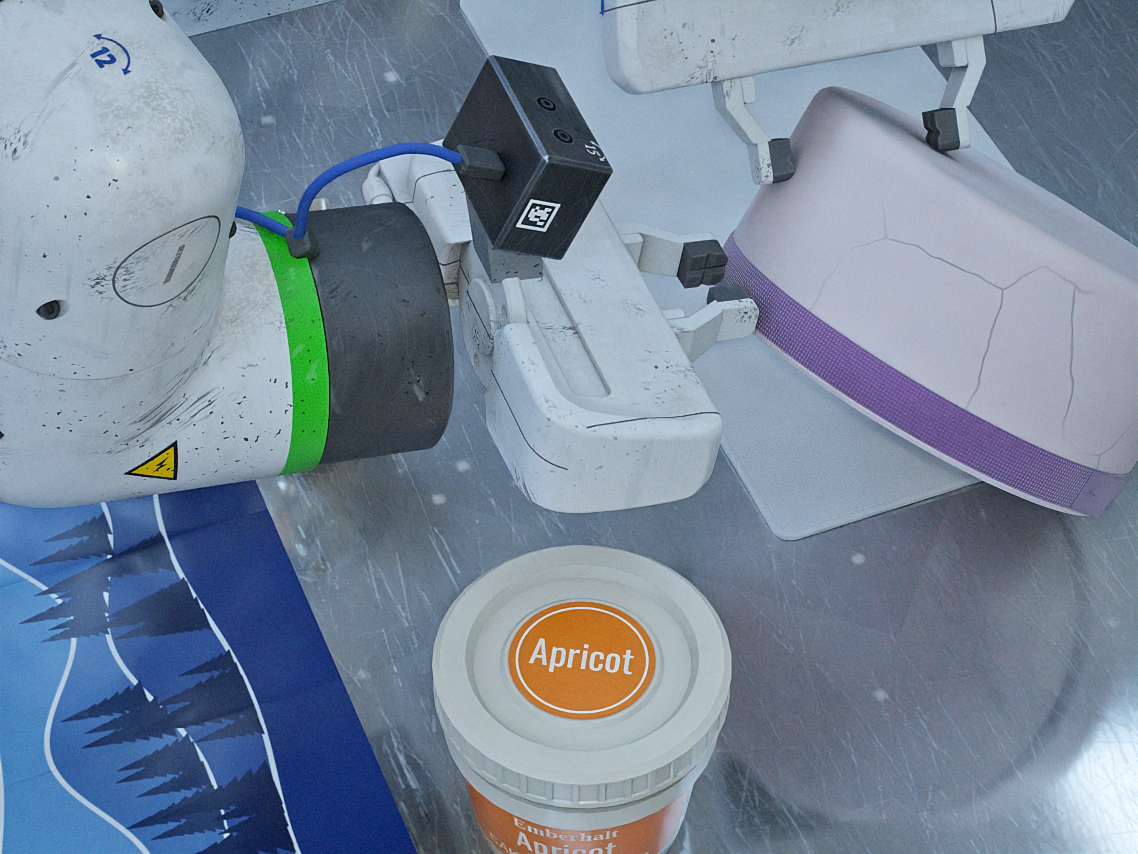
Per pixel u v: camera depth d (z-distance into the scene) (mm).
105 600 1197
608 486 1030
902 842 1115
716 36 1102
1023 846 1114
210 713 1156
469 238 1087
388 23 1471
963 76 1133
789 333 1100
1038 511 1238
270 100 1427
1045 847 1114
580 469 1021
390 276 1020
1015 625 1193
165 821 1118
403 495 1241
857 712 1160
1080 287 1066
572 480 1026
